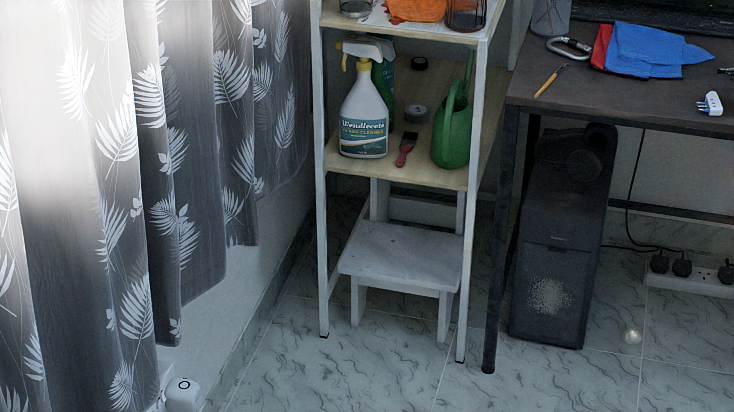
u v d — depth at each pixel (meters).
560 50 2.212
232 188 2.084
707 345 2.588
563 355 2.558
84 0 1.382
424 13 2.122
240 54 1.916
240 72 1.937
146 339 1.735
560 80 2.128
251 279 2.513
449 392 2.457
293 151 2.342
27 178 1.374
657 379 2.494
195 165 1.869
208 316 2.263
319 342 2.592
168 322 1.883
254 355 2.555
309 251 2.882
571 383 2.482
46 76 1.319
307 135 2.401
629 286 2.768
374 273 2.493
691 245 2.886
